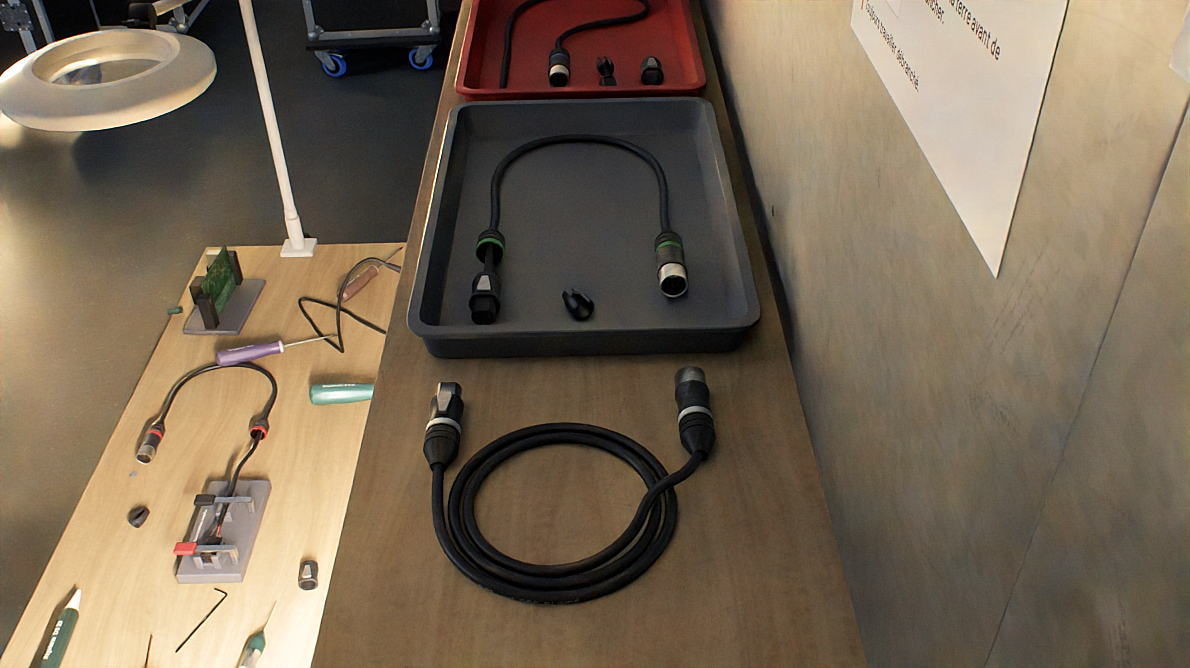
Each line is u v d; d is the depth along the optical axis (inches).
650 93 35.47
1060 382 10.89
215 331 57.81
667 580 20.59
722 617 19.88
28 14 147.87
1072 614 10.73
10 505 96.43
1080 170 10.34
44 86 36.95
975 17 12.99
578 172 33.15
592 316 27.20
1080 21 10.27
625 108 34.77
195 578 44.05
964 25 13.37
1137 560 9.41
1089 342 10.23
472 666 19.13
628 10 43.85
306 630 42.50
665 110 34.81
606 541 21.40
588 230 30.46
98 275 125.67
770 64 27.58
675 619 19.87
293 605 43.49
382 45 165.40
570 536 21.52
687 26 39.63
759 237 30.00
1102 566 10.07
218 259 58.71
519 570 20.63
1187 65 8.43
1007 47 12.02
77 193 141.15
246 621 42.90
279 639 42.18
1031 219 11.51
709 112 33.94
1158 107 8.90
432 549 21.31
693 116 34.88
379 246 64.78
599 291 28.07
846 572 20.43
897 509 16.87
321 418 52.49
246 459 48.89
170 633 42.50
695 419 23.16
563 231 30.45
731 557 21.02
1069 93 10.54
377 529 21.76
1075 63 10.39
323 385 52.63
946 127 14.12
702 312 27.26
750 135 31.23
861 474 19.11
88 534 46.73
